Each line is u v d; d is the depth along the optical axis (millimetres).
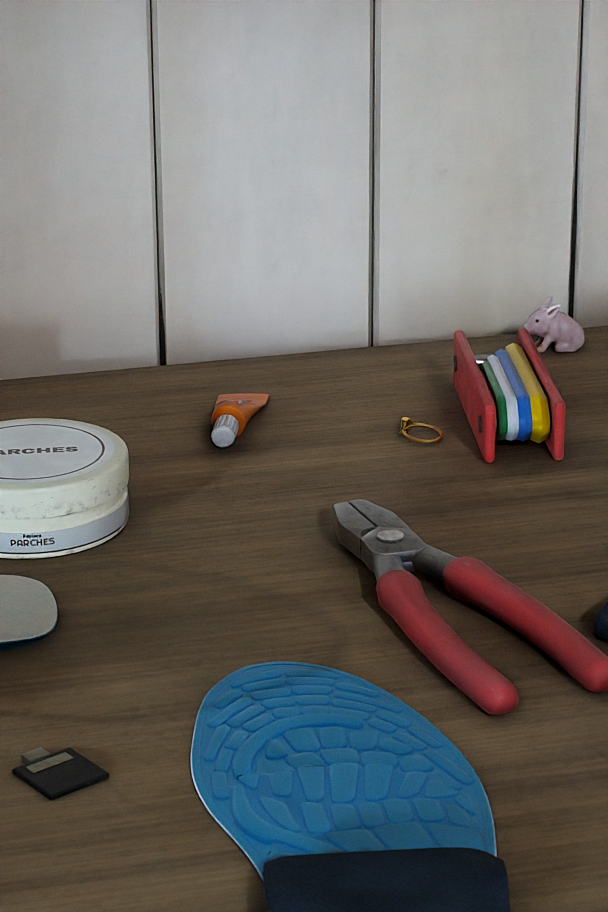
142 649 877
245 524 984
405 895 701
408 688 846
